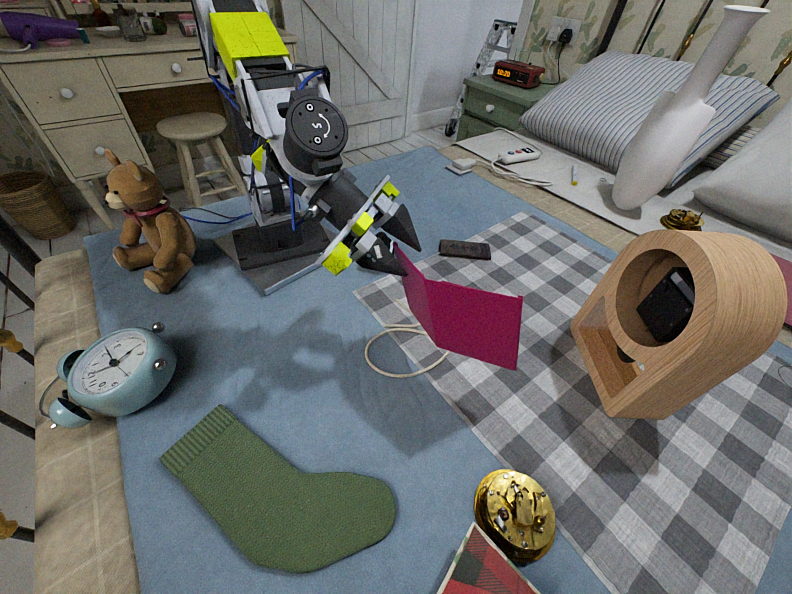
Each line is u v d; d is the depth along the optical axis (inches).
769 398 19.60
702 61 25.97
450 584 11.93
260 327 21.69
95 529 14.25
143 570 13.11
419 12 84.76
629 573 13.68
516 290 25.08
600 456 16.88
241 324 21.79
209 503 14.40
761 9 23.88
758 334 12.91
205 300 23.11
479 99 59.98
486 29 103.12
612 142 39.43
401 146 101.00
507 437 17.35
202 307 22.66
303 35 72.17
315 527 13.97
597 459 16.77
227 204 31.08
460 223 31.12
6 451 37.44
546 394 19.15
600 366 19.69
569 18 56.48
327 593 12.89
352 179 15.94
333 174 14.11
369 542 13.72
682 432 17.94
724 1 42.40
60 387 18.80
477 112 61.39
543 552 13.90
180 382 18.75
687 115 27.57
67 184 67.57
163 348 17.85
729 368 14.13
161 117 68.71
